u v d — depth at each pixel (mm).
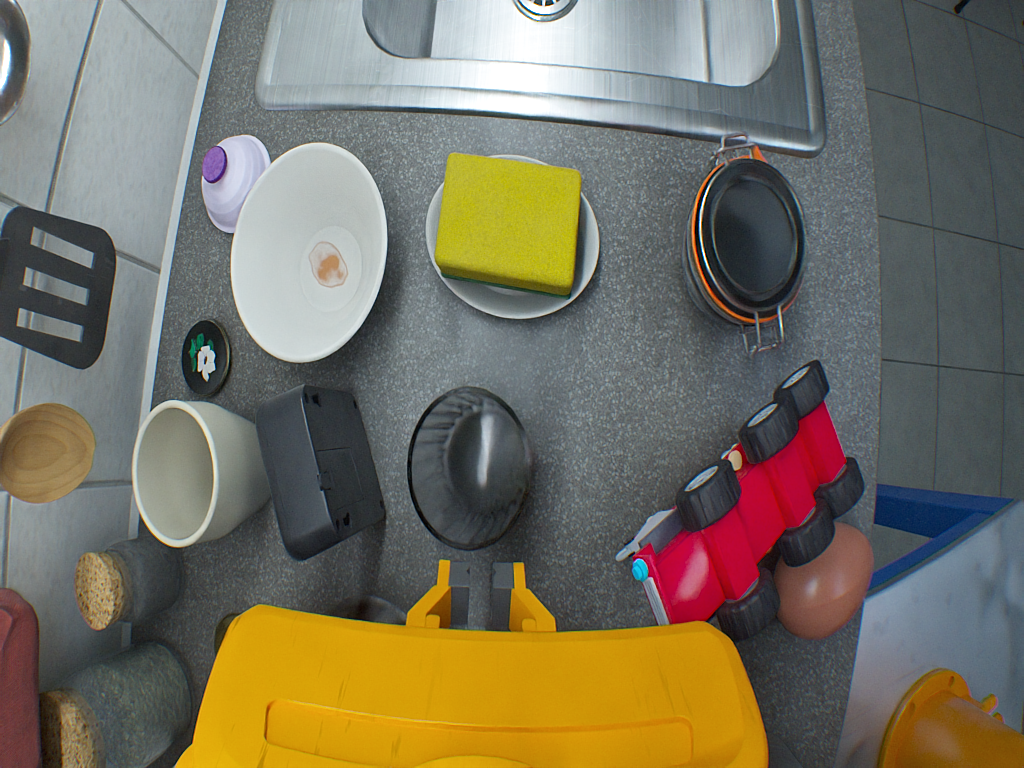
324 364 394
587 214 343
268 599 373
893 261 1030
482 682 159
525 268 313
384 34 484
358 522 306
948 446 905
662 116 358
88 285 312
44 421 264
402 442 369
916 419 949
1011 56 964
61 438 279
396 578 353
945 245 985
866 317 298
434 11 612
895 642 312
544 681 157
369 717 149
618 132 368
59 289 330
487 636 177
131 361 409
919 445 935
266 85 448
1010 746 166
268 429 288
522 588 210
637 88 368
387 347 384
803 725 260
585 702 148
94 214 359
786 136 331
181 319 433
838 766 306
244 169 413
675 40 534
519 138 386
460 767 120
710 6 509
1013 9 973
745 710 127
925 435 933
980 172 970
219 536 322
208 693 152
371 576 358
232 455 320
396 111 415
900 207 1042
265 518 384
